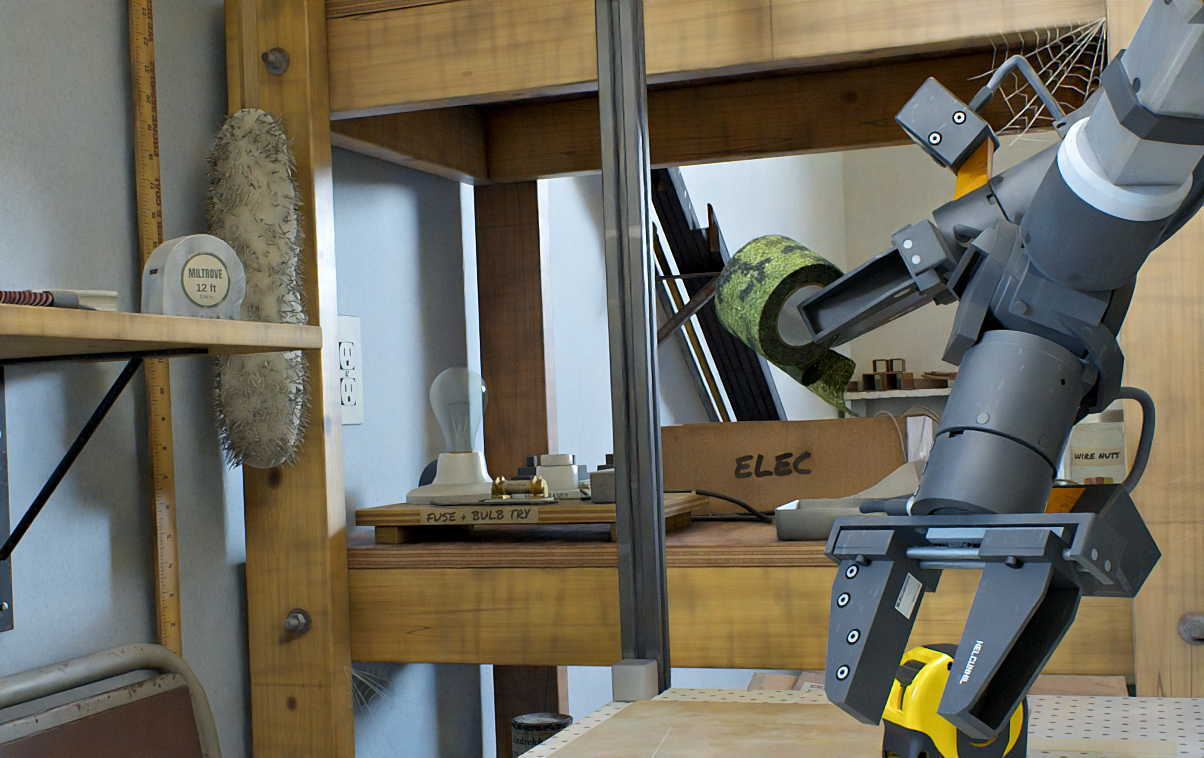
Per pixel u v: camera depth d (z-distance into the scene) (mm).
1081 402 776
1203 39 618
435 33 1453
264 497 1473
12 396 1220
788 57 1341
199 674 1439
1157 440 1206
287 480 1465
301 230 1423
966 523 709
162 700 1268
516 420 1994
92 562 1303
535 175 1944
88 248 1315
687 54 1371
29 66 1255
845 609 737
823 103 1821
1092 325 735
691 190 3042
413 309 1884
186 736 1287
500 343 2001
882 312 976
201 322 1079
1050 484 720
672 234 2618
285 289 1395
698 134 1872
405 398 1854
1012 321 750
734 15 1356
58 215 1281
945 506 713
